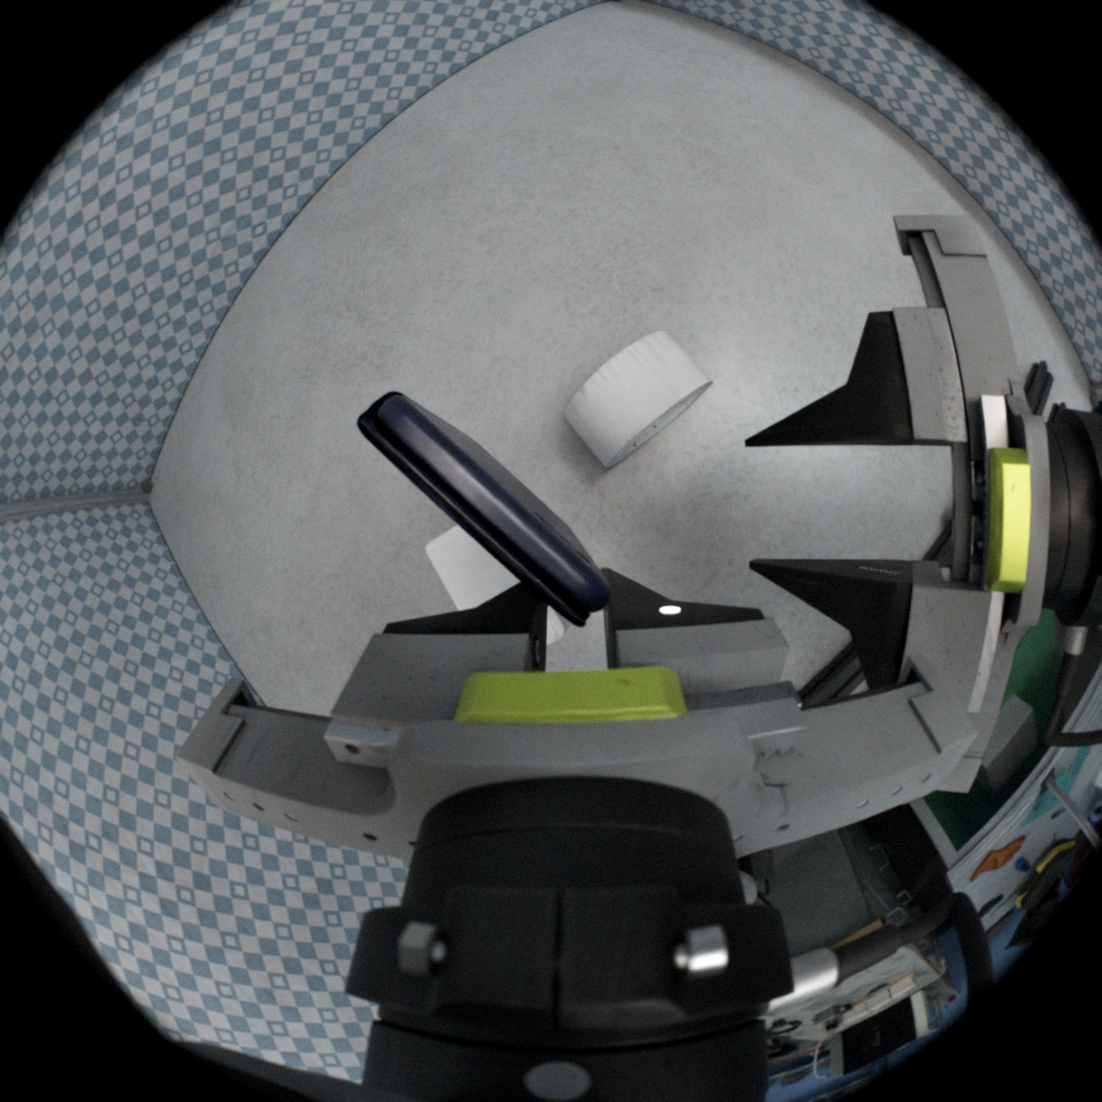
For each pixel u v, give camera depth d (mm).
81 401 323
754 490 372
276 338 462
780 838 67
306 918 324
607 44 309
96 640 343
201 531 531
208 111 169
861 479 346
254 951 232
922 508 332
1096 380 181
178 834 282
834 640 369
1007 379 66
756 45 253
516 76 347
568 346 391
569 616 116
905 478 334
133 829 232
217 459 506
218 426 500
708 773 56
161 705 386
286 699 526
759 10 167
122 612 410
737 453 371
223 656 534
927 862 1134
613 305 377
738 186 327
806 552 367
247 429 486
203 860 284
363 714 77
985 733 79
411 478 109
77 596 343
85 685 290
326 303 440
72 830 148
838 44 147
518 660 91
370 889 427
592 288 378
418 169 395
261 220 396
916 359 82
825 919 569
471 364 412
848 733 73
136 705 350
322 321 444
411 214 405
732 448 372
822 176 298
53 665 253
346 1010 235
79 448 363
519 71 344
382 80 306
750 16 193
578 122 348
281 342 460
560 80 338
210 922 222
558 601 115
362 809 68
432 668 90
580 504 407
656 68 308
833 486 354
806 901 666
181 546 549
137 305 321
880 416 96
